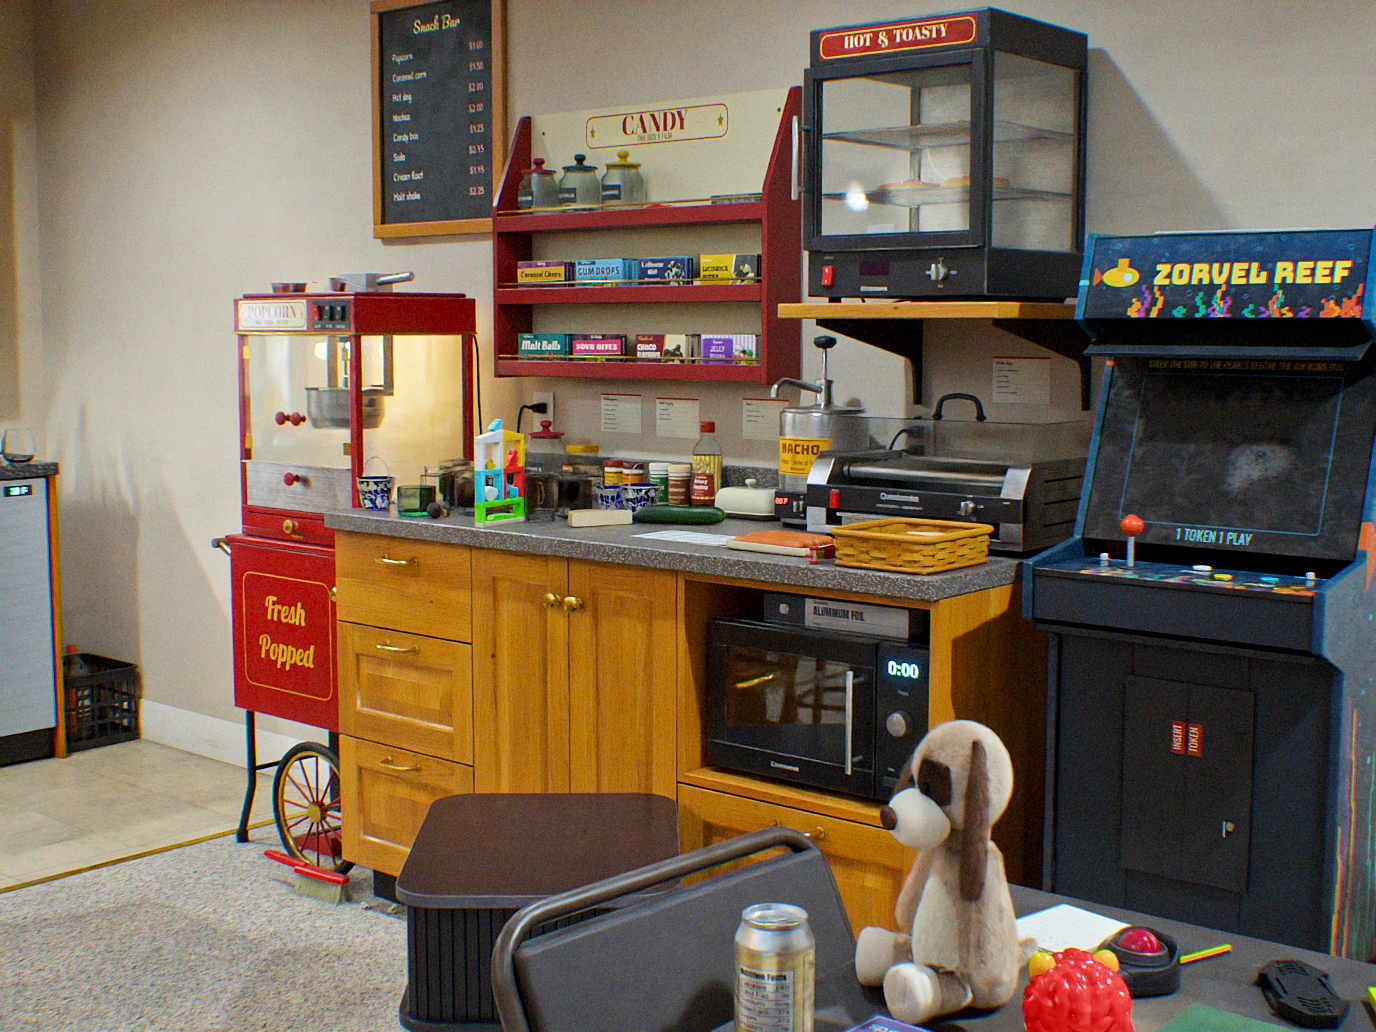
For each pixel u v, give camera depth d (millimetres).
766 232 3566
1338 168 2915
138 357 5364
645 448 4003
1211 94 3051
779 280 3607
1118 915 1768
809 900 1786
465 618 3567
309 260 4765
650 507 3557
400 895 2656
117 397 5461
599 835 2940
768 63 3685
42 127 5639
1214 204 3065
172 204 5179
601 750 3348
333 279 4107
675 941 1645
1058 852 2813
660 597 3208
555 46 4090
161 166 5202
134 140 5288
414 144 4425
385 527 3672
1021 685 3040
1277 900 2574
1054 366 3299
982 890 1438
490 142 4242
